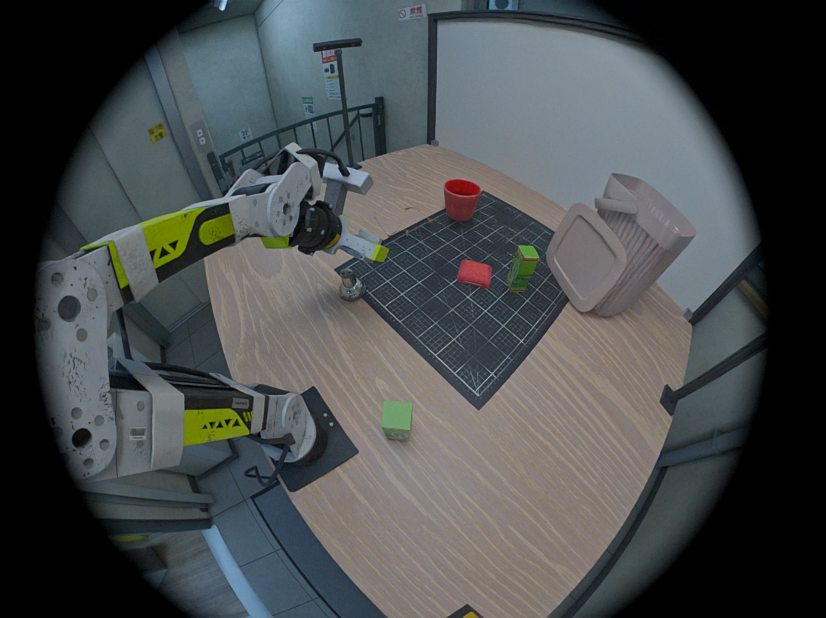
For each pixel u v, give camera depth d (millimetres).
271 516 882
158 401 106
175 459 114
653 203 388
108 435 65
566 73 453
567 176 713
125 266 78
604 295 448
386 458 390
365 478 370
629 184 401
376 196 821
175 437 116
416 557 289
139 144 660
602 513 286
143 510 473
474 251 653
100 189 632
